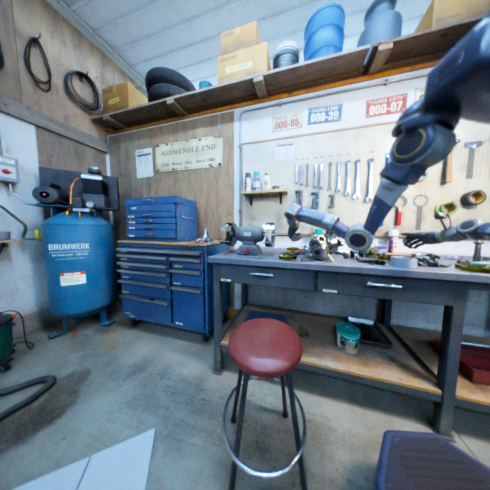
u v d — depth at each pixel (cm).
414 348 111.1
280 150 155.8
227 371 118.9
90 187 162.5
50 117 167.2
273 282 99.9
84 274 154.6
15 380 110.4
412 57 123.3
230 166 172.8
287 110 153.9
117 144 214.0
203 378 113.2
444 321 81.6
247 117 164.9
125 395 101.2
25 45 152.6
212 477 68.2
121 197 218.9
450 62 30.5
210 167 179.4
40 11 160.6
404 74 128.0
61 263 146.1
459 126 119.6
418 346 113.1
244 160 166.5
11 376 113.4
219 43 213.7
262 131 161.8
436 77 33.0
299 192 151.9
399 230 136.5
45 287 169.6
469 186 120.5
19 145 151.4
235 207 175.6
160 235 153.5
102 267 166.5
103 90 193.0
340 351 107.7
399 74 128.9
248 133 165.8
